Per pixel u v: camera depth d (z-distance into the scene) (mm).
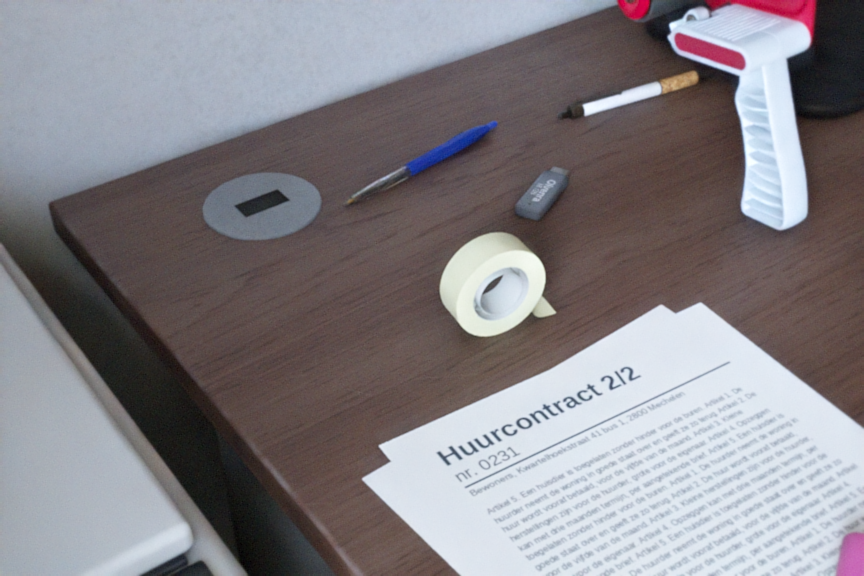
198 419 976
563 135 826
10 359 569
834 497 556
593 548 534
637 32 952
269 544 782
